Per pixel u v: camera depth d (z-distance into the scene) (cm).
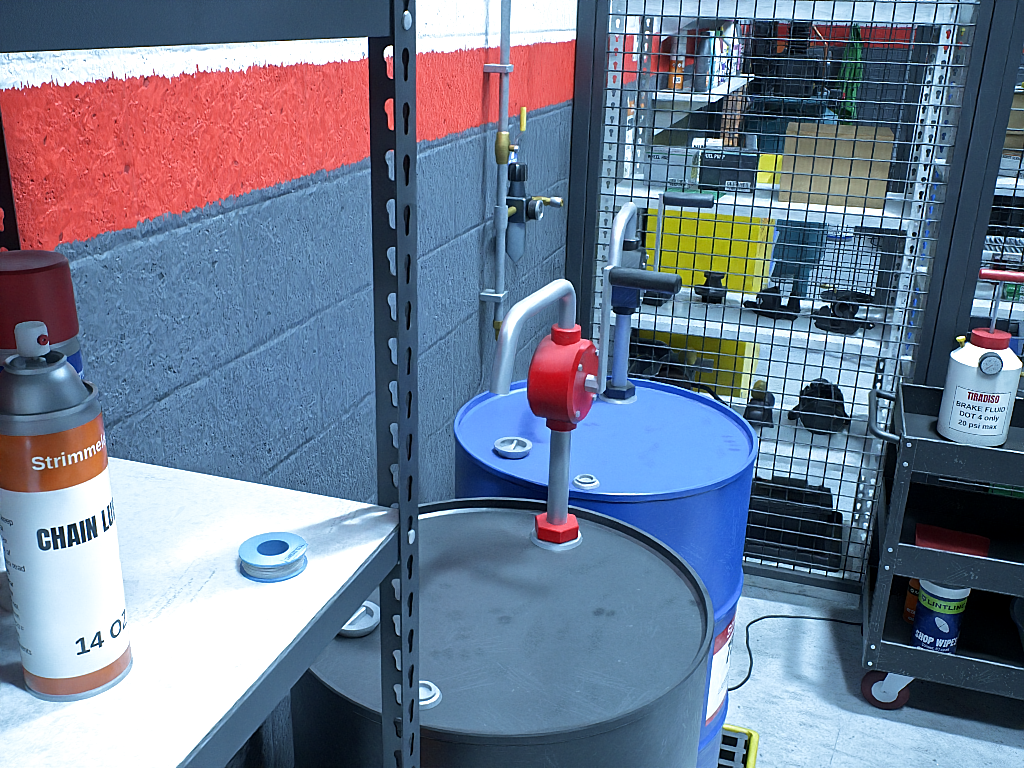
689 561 176.7
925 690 286.3
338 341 170.0
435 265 207.4
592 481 173.9
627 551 154.0
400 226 76.9
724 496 176.9
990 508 286.3
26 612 61.7
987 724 273.4
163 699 64.1
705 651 127.4
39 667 62.9
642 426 200.2
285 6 58.0
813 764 256.9
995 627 289.1
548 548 153.9
